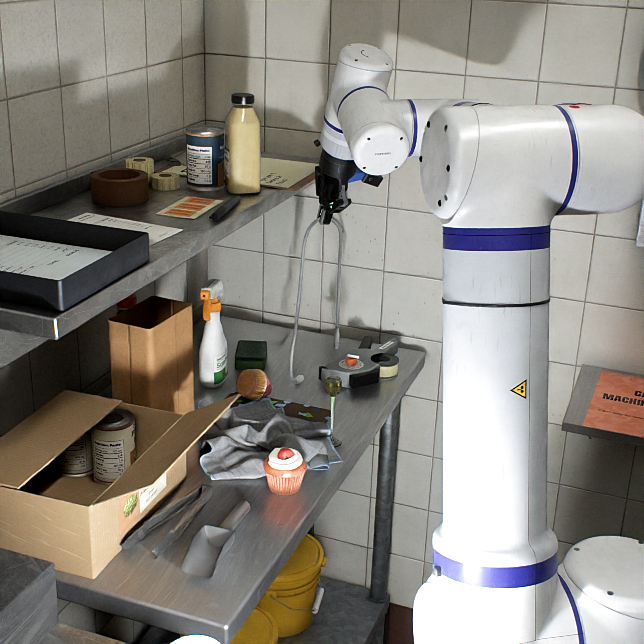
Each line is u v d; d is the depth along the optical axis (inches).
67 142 72.53
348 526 102.16
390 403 81.18
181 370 70.64
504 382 46.82
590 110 47.10
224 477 68.76
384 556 96.27
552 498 92.71
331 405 73.02
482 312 46.53
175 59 85.23
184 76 87.17
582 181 46.28
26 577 52.05
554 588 49.45
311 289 94.24
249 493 67.47
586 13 77.31
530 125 45.73
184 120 88.45
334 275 92.86
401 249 89.55
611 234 82.42
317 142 74.46
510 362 46.69
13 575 52.17
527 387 47.12
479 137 44.98
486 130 45.16
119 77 77.56
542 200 46.31
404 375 85.59
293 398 80.86
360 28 84.01
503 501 47.68
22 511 58.30
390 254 90.11
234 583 58.42
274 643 81.74
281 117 89.33
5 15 64.05
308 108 88.12
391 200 88.29
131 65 78.89
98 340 80.92
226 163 75.20
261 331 93.56
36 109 68.54
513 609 47.96
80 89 72.98
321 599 94.63
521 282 46.23
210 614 55.80
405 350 90.53
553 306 86.31
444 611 48.76
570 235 83.66
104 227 60.96
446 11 81.01
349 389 82.73
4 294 53.42
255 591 58.18
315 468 70.66
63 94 71.15
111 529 59.47
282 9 85.87
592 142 46.04
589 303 85.08
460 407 47.91
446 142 45.39
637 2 75.77
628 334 84.80
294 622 92.65
